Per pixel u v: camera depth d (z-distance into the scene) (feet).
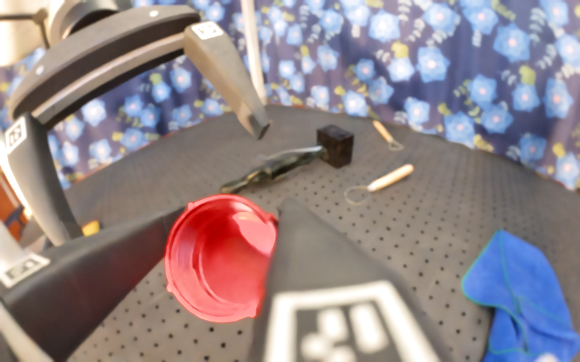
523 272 0.542
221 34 0.366
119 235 0.181
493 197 1.034
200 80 2.819
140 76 2.128
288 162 1.381
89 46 0.217
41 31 0.175
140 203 1.347
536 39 0.718
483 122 1.443
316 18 2.220
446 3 1.185
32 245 0.822
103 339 0.497
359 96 2.415
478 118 1.475
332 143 1.426
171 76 2.452
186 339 0.583
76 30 0.208
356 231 1.001
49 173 0.190
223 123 2.797
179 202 1.326
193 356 0.529
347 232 1.003
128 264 0.181
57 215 0.171
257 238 0.328
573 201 0.743
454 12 1.174
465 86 1.458
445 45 1.424
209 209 0.295
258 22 2.903
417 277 0.732
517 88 1.084
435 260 0.779
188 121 2.928
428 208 1.063
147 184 1.578
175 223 0.270
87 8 0.201
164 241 0.261
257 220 0.339
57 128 1.513
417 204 1.105
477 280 0.630
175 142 2.396
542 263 0.509
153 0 1.757
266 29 2.837
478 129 1.511
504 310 0.427
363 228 1.012
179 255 0.272
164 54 0.379
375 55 1.967
